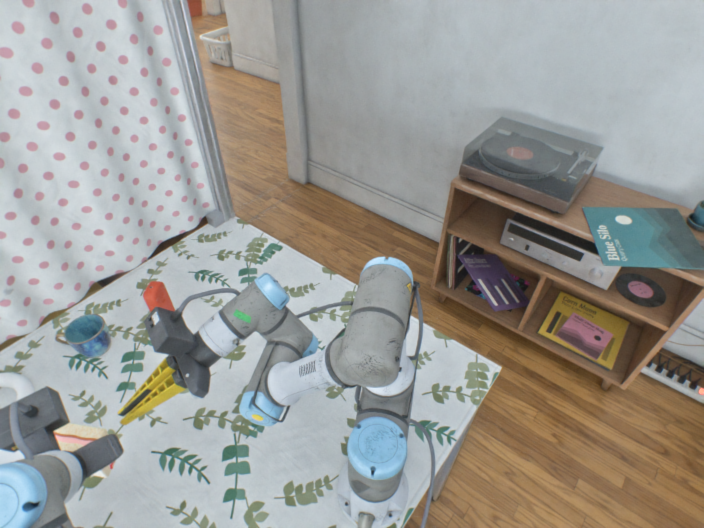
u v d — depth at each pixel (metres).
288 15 2.278
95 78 0.936
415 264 2.436
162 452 0.833
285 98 2.648
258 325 0.672
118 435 0.858
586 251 1.564
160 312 0.618
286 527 0.740
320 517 0.752
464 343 2.046
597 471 1.620
